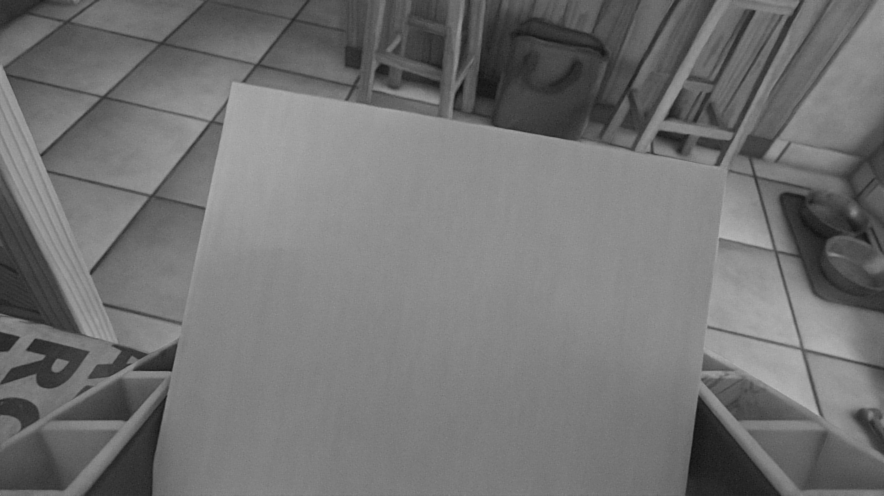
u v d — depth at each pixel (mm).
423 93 1902
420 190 87
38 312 548
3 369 309
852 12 1524
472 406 85
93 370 314
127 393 94
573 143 88
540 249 87
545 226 87
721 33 1631
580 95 1657
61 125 1581
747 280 1518
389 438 84
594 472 85
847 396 1313
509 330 86
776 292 1502
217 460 83
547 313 86
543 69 1626
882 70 1617
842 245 1598
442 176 87
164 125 1635
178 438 83
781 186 1810
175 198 1456
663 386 86
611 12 1649
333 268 86
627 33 1685
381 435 84
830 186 1843
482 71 1868
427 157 88
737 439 78
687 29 1641
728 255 1572
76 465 82
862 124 1744
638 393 86
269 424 84
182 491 83
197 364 84
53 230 473
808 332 1426
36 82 1692
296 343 85
